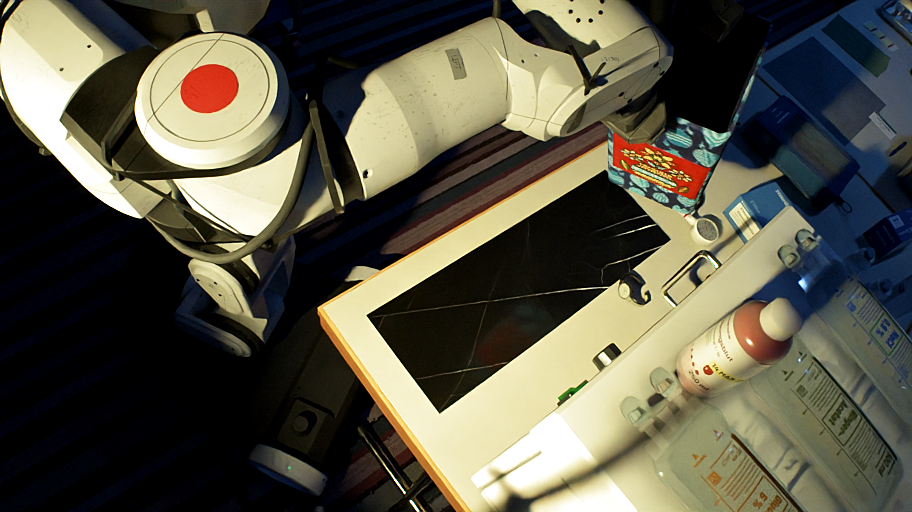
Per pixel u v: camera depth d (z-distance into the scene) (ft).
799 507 1.642
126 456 4.629
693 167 2.293
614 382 1.852
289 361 4.796
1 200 5.487
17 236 5.344
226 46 0.950
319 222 6.134
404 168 1.132
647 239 3.760
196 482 4.661
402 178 1.167
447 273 3.349
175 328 4.724
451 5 8.326
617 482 1.691
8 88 0.995
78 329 5.056
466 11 8.322
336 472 4.952
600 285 3.513
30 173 5.709
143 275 4.315
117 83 0.935
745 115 4.639
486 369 3.110
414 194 6.546
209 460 4.774
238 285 3.368
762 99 4.807
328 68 7.239
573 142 7.426
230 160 0.910
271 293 4.350
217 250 3.278
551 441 1.852
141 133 0.915
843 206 4.366
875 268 4.109
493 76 1.152
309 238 6.019
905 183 4.617
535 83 1.159
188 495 4.595
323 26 7.606
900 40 6.147
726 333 1.644
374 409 5.294
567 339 3.301
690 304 2.060
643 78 1.288
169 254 4.396
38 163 5.787
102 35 1.002
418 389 2.992
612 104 1.322
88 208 5.665
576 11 1.260
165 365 4.557
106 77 0.935
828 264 2.306
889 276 4.103
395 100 1.073
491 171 6.923
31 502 4.248
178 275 4.325
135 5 1.531
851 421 1.807
